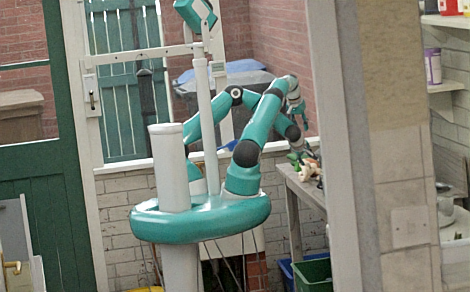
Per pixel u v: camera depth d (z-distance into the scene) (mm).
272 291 6264
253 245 5808
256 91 8548
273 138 8659
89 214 6079
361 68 2410
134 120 10142
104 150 10141
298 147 4877
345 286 2665
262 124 4509
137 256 6141
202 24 4480
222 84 6097
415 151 2437
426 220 2450
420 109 2426
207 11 4514
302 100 5001
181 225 4297
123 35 10033
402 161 2436
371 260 2545
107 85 10041
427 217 2450
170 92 10159
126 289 6156
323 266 5603
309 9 2570
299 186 5005
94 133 6041
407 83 2415
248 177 4434
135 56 5973
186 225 4295
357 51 2425
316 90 2597
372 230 2500
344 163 2626
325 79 2595
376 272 2511
